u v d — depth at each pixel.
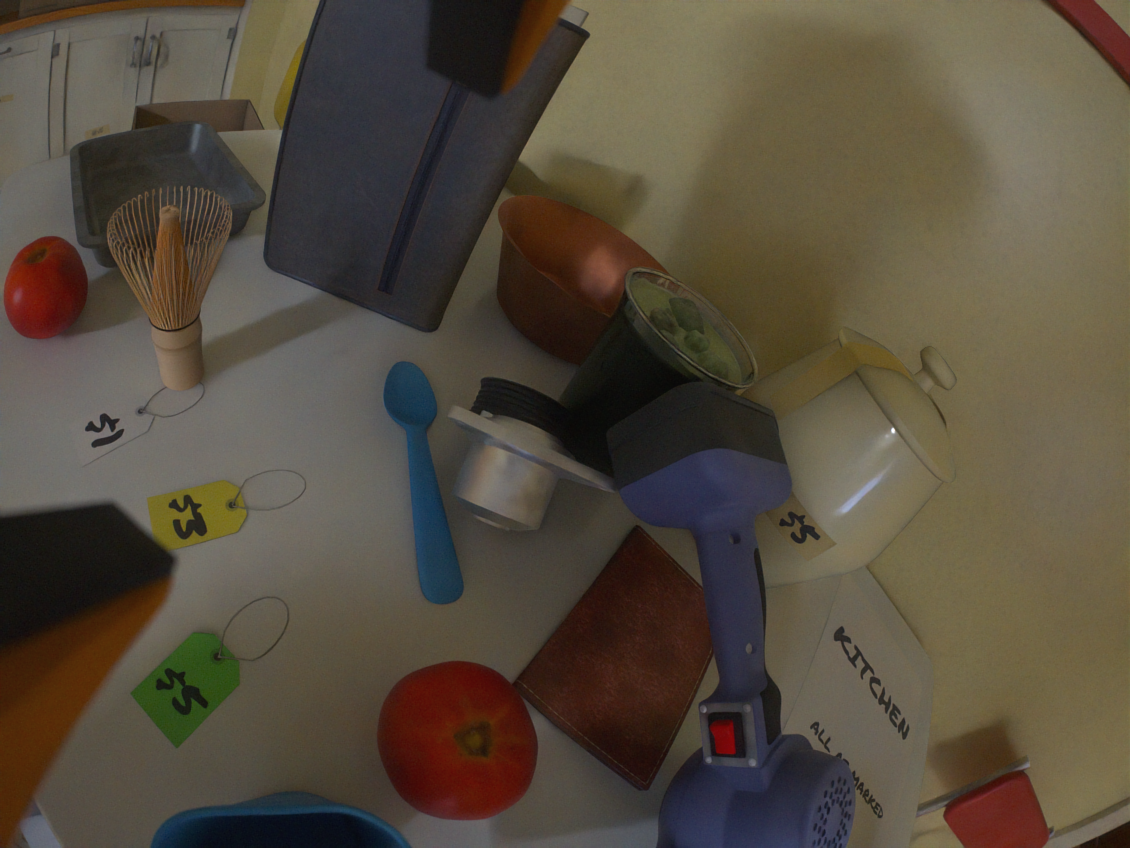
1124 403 0.205
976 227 0.284
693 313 0.261
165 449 0.176
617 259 0.454
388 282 0.296
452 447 0.272
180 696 0.120
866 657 0.337
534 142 0.566
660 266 0.441
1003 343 0.299
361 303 0.305
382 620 0.189
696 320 0.258
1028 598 0.318
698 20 0.369
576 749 0.189
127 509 0.149
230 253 0.273
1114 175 0.146
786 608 0.327
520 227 0.400
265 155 0.374
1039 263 0.247
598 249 0.455
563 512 0.283
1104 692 0.216
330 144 0.220
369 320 0.303
